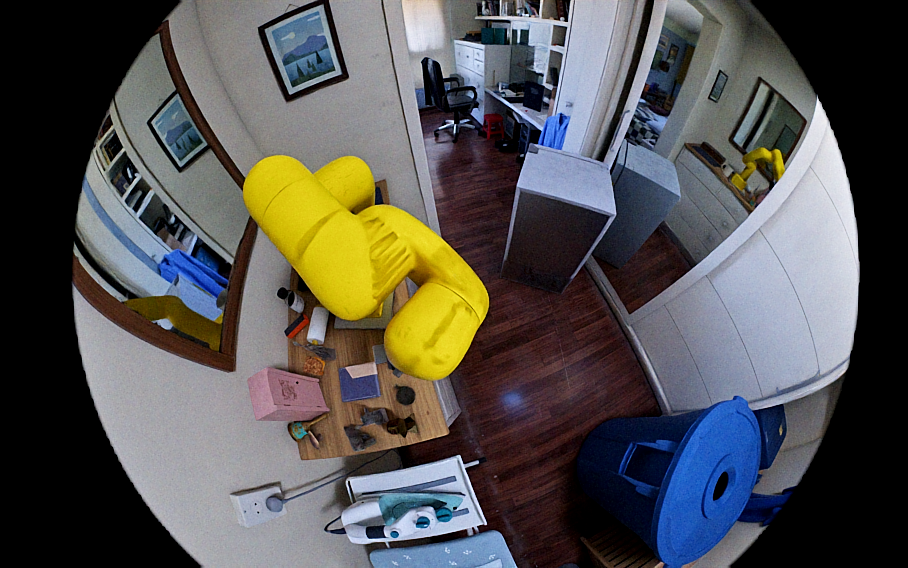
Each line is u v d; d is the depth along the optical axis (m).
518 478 1.028
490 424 1.211
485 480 1.033
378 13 0.416
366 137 0.786
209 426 0.219
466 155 2.583
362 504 0.349
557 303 1.593
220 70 0.303
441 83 2.065
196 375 0.241
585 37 0.833
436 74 1.970
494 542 0.338
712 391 0.727
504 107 2.707
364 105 0.676
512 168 2.420
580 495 0.923
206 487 0.129
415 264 0.225
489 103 2.605
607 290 1.516
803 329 0.242
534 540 0.791
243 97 0.431
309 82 0.516
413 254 0.213
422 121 3.204
